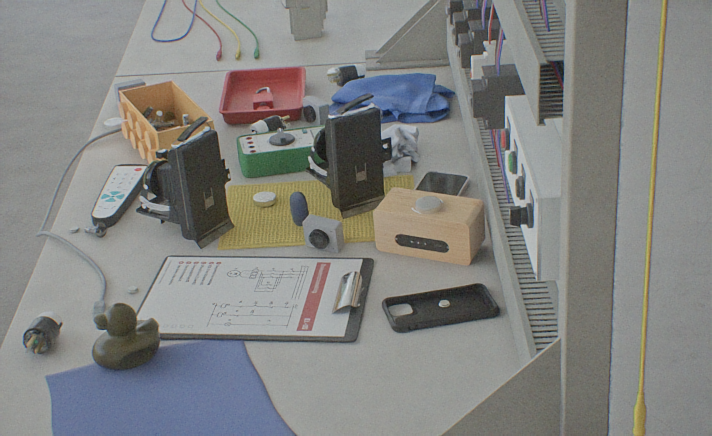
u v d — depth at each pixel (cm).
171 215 196.3
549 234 139.1
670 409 140.1
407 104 236.8
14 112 450.0
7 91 468.4
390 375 162.3
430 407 155.8
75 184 218.4
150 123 235.4
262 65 264.4
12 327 178.3
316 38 277.2
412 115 234.3
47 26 532.0
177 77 261.0
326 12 292.4
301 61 265.2
